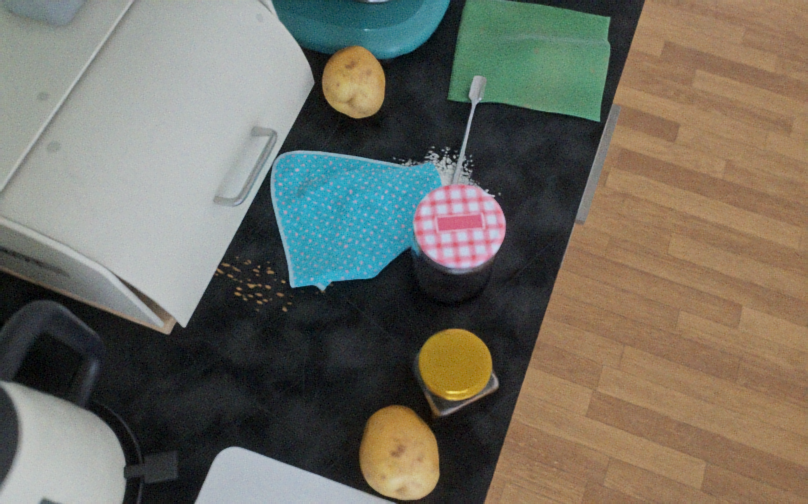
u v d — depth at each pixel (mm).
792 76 2071
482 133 894
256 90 796
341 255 806
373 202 826
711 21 2146
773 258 1839
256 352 776
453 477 729
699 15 2154
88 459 621
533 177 870
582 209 958
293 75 844
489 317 798
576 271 1814
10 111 689
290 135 887
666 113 2011
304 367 771
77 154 686
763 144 1976
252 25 794
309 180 858
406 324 792
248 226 836
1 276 805
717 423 1668
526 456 1630
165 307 725
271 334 785
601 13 974
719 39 2119
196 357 773
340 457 734
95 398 753
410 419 689
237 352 776
